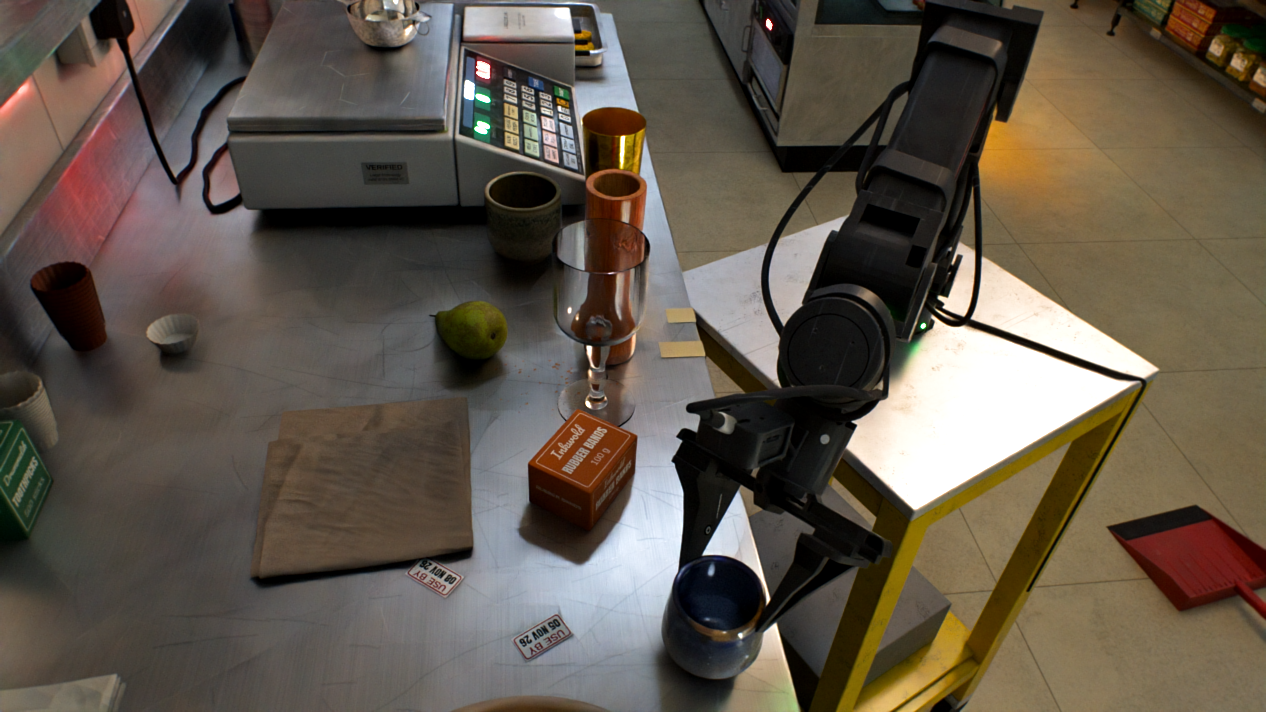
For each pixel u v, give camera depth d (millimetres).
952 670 1398
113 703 593
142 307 913
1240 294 2608
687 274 1120
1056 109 3518
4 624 637
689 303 970
